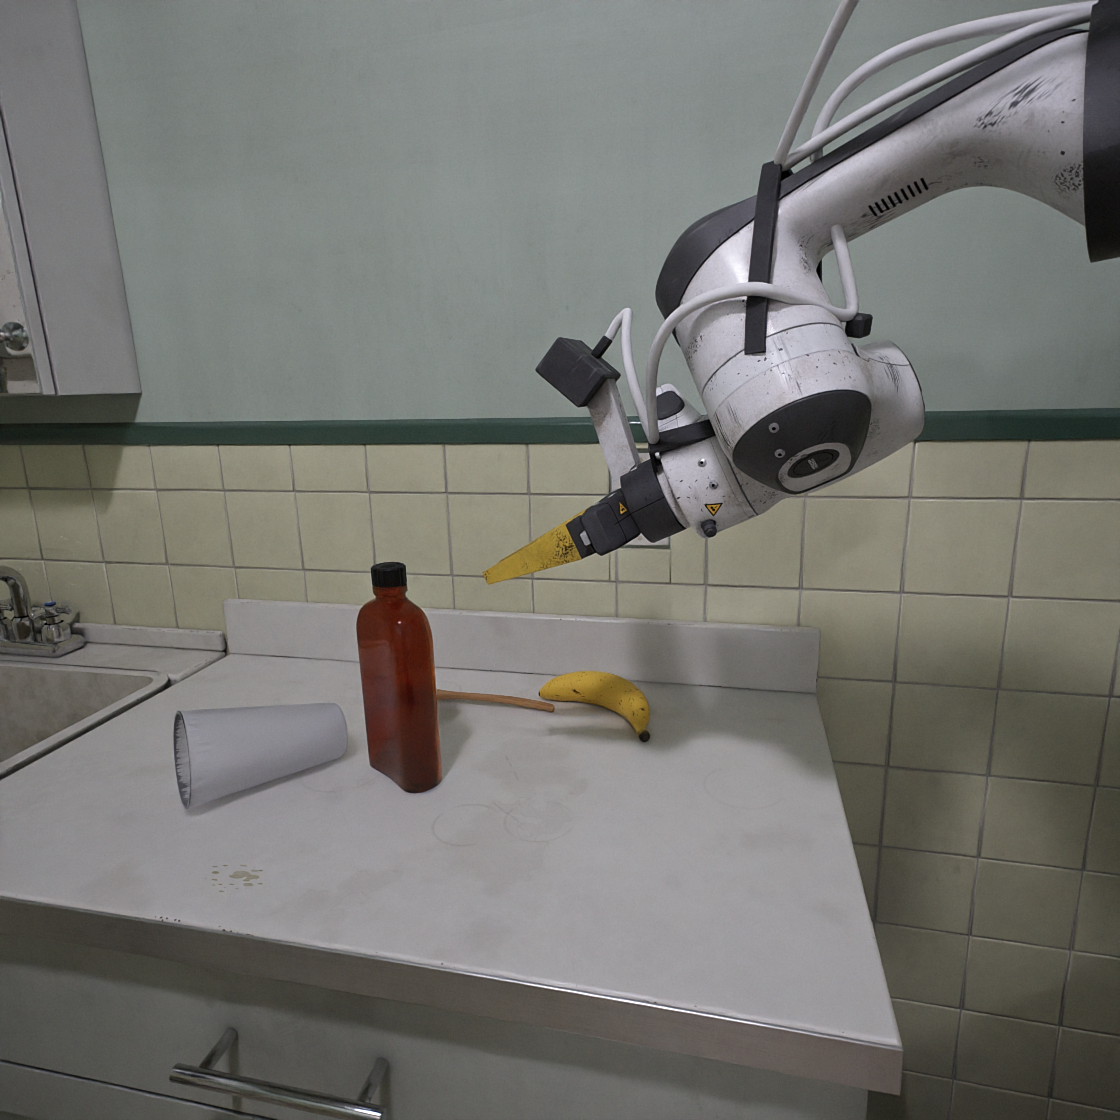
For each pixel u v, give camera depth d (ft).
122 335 3.261
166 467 3.414
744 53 2.518
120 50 3.021
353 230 2.973
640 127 2.644
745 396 1.439
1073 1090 3.106
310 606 3.341
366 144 2.881
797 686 2.905
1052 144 1.184
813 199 1.439
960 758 2.887
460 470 3.083
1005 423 2.567
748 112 2.555
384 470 3.164
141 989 1.951
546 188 2.765
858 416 1.429
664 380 2.831
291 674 3.237
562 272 2.824
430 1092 1.800
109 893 1.871
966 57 1.295
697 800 2.198
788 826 2.063
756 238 1.458
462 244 2.886
